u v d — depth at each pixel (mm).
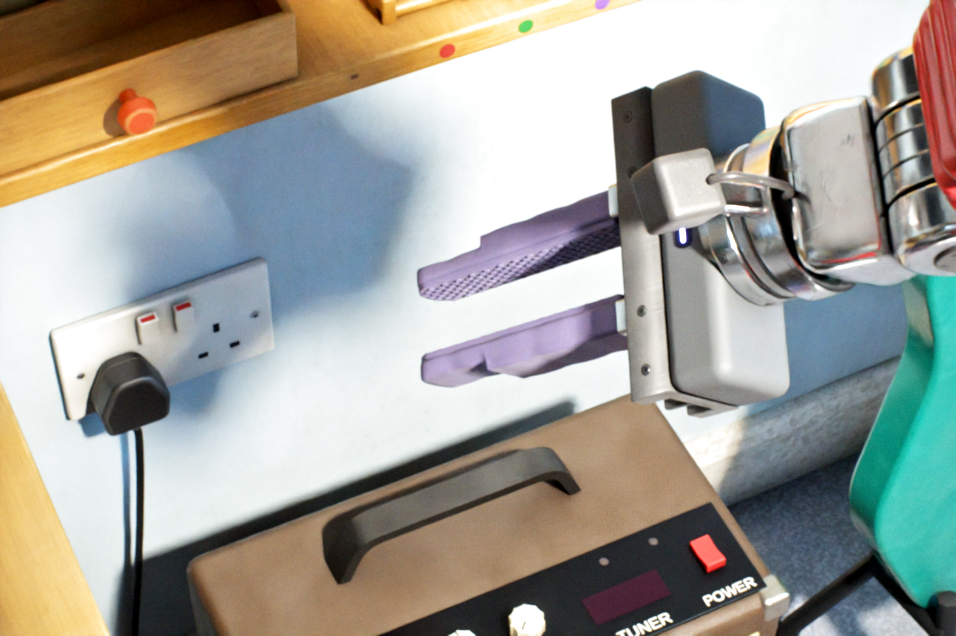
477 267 920
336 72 1126
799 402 1777
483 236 921
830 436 1823
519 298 1502
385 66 1138
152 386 1327
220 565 1371
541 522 1399
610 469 1429
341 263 1386
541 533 1394
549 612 1351
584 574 1371
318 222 1347
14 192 1077
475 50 1162
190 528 1518
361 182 1338
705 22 1380
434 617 1347
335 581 1365
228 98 1108
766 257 797
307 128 1281
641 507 1409
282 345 1418
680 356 818
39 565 1105
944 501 1479
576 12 1177
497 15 1156
